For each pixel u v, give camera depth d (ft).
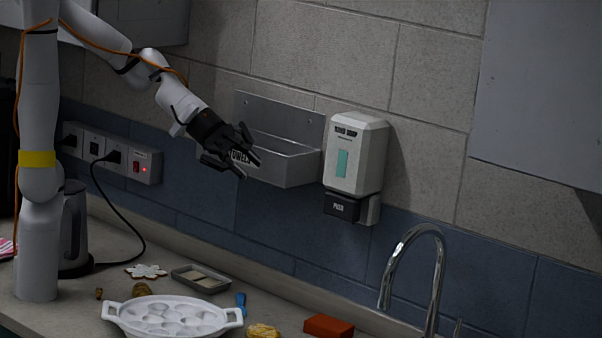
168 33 8.652
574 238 6.873
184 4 8.703
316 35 7.998
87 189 9.987
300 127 8.206
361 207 7.768
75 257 8.249
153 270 8.723
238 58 8.533
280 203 8.464
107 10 8.104
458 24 7.205
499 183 7.176
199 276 8.669
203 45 8.761
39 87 7.430
